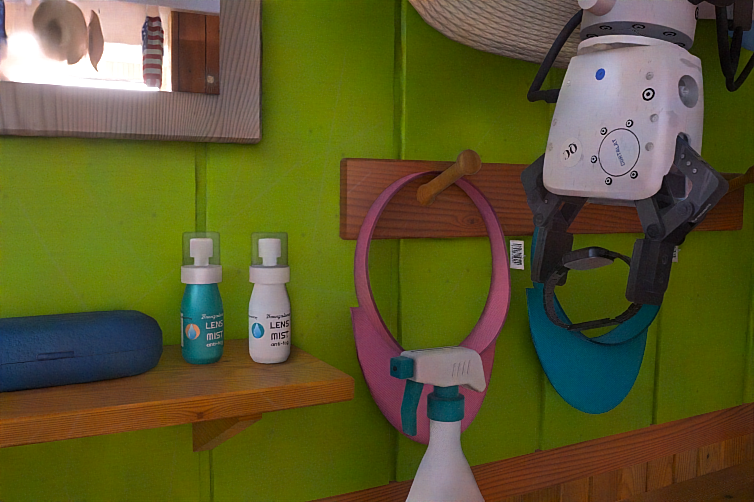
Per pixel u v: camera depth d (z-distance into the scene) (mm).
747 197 1009
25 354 465
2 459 572
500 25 572
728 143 979
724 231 989
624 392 826
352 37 692
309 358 583
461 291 779
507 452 830
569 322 772
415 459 768
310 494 710
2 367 458
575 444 882
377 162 693
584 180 473
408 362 574
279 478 693
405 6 718
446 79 748
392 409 697
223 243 647
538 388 853
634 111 444
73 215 584
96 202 592
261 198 661
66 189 580
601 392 809
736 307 1017
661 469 966
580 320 868
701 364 989
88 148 585
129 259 608
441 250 762
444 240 763
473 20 566
